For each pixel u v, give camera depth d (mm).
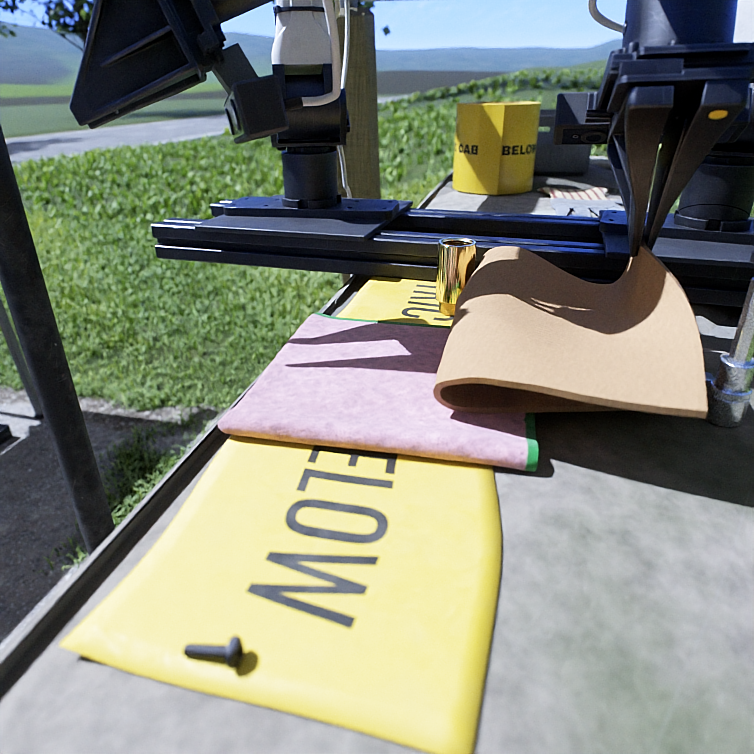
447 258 468
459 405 326
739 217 521
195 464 328
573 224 632
